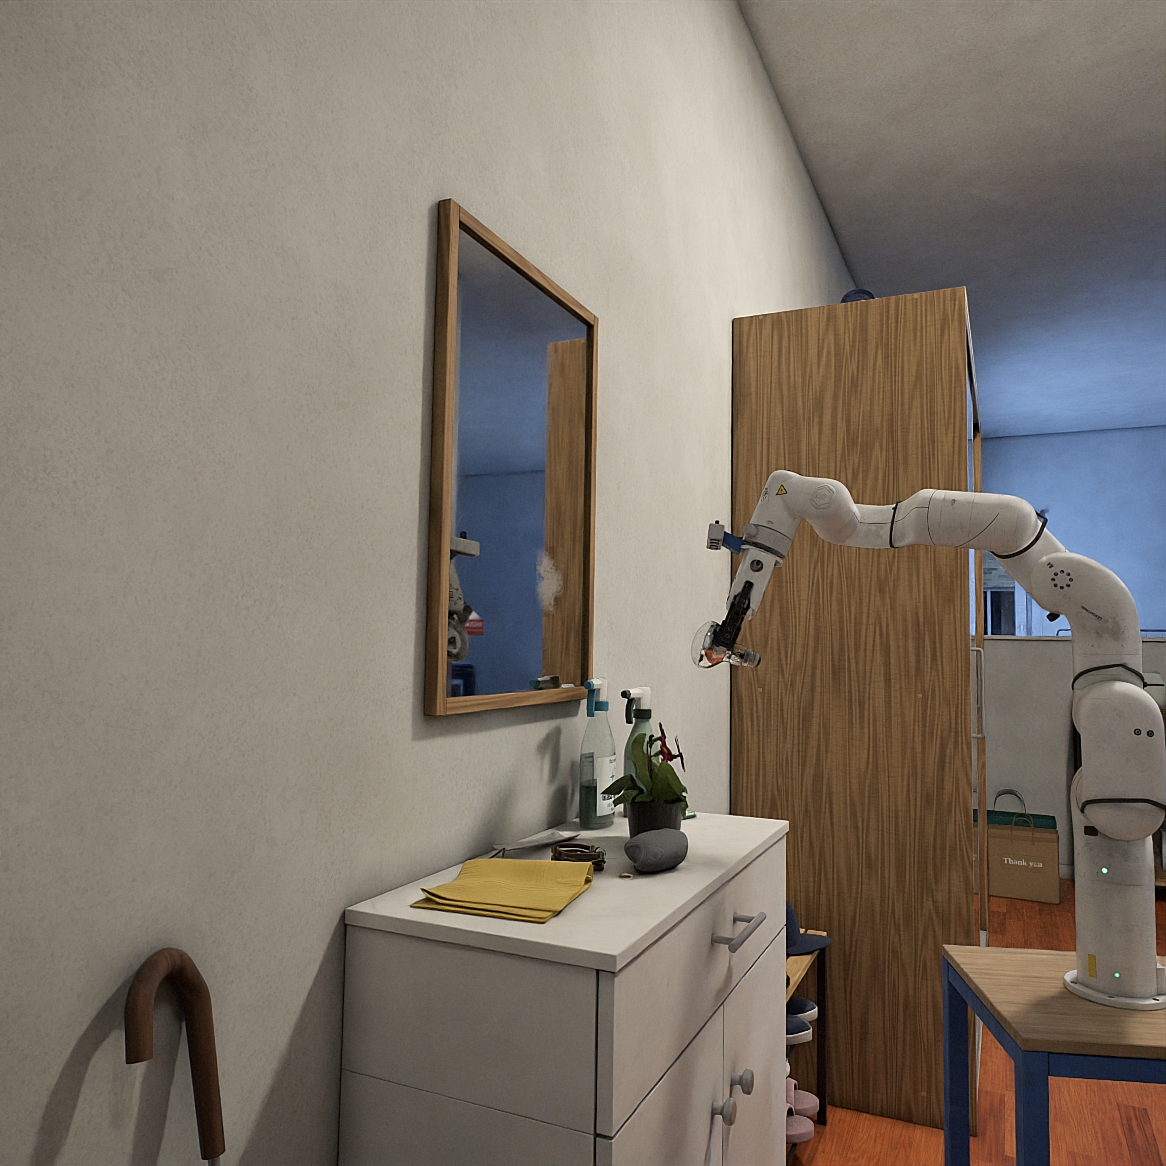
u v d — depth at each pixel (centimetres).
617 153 185.6
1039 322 535.1
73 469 76.1
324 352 104.5
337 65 107.3
